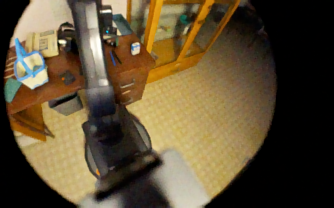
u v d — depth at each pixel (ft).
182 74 5.766
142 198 0.363
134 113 4.436
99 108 1.285
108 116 1.339
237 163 3.773
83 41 1.041
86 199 0.337
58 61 2.332
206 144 4.098
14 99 1.774
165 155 0.450
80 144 3.646
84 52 1.078
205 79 5.779
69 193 2.829
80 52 1.075
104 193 0.726
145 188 0.382
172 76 5.622
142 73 2.900
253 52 7.948
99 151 1.791
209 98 5.199
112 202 0.345
